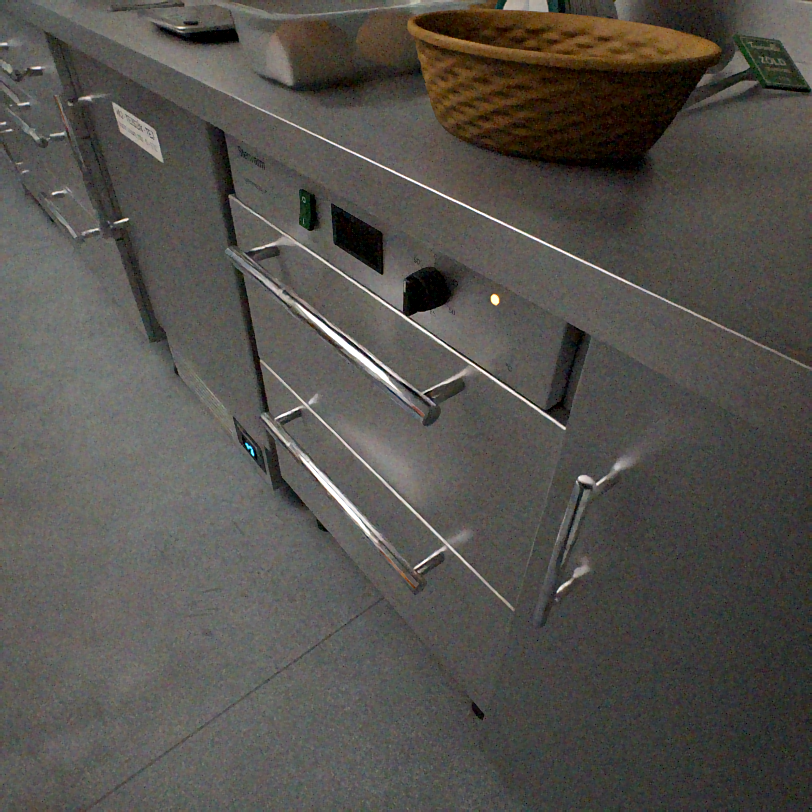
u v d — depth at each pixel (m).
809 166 0.426
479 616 0.707
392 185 0.410
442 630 0.822
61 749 0.933
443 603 0.779
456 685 1.019
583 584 0.453
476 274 0.454
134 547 1.221
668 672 0.417
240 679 1.020
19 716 0.968
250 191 0.718
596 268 0.304
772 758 0.371
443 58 0.413
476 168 0.410
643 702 0.456
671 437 0.329
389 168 0.407
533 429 0.477
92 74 1.016
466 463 0.583
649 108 0.382
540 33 0.498
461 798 0.892
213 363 1.189
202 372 1.300
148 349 1.746
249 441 1.242
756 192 0.385
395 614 1.118
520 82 0.382
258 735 0.953
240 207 0.763
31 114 1.478
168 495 1.327
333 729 0.962
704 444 0.314
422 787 0.902
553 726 0.596
